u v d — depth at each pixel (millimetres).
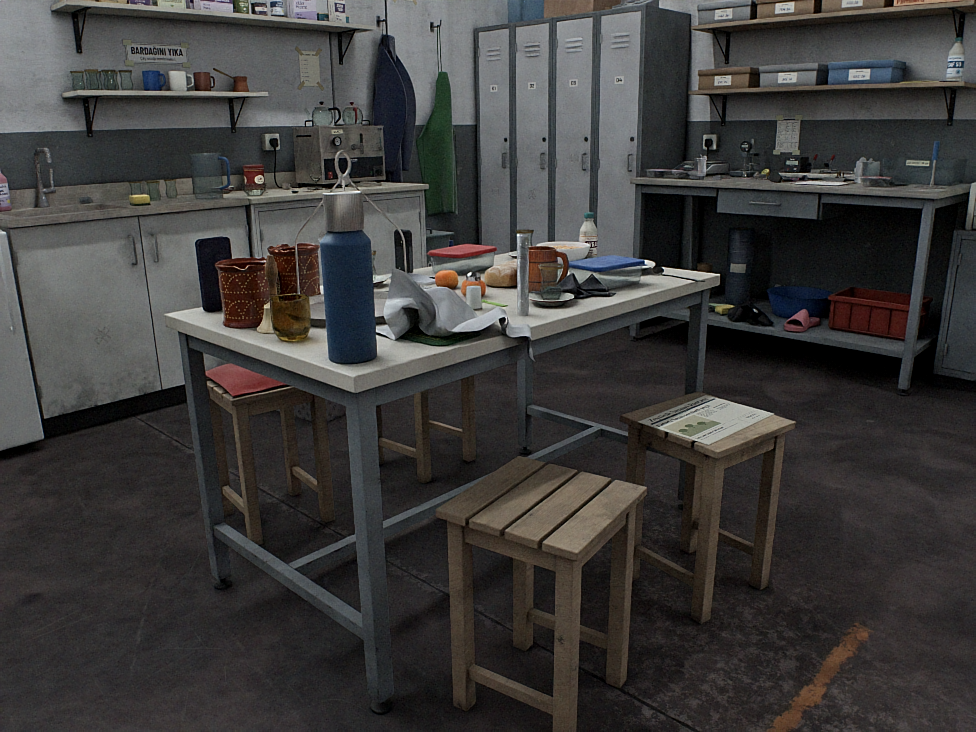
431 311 1575
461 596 1495
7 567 2123
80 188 3418
